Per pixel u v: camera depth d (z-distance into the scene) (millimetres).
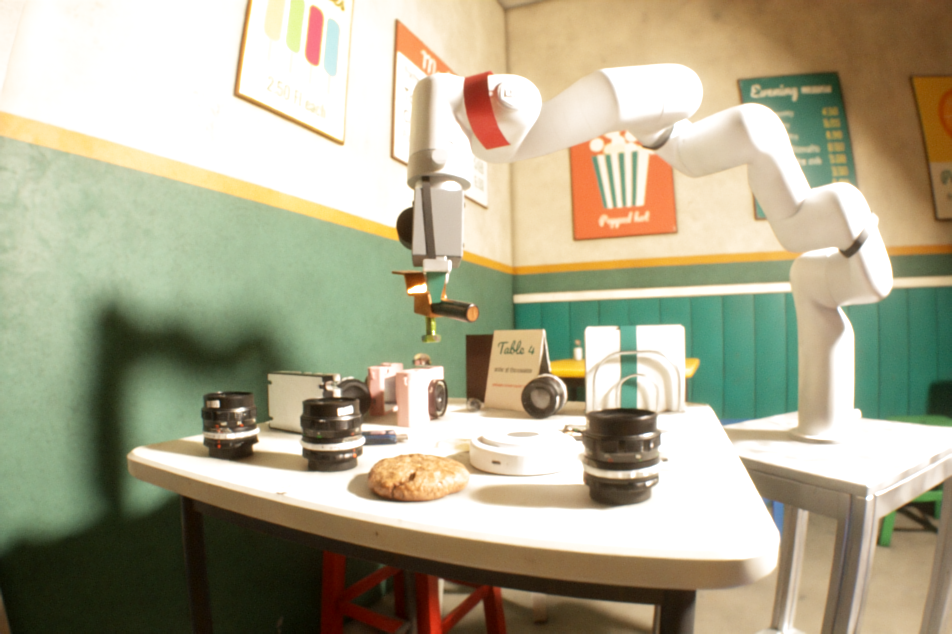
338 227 1352
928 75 1725
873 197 1870
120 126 760
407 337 1663
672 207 2274
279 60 1115
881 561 1313
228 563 941
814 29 1973
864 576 464
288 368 1162
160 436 831
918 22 1729
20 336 601
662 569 245
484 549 284
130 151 783
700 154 679
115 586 698
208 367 948
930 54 1713
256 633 978
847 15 1894
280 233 1150
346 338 1371
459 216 532
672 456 400
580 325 2449
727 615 1208
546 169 2566
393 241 1603
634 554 252
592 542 265
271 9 1077
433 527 300
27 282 614
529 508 329
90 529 676
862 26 1863
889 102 1823
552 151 665
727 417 2128
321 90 1264
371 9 1491
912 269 1785
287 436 568
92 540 676
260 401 1074
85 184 704
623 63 2400
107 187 744
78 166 690
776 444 703
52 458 633
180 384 883
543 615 1293
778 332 2046
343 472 420
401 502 344
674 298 2259
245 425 456
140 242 810
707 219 2212
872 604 1085
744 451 683
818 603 1167
